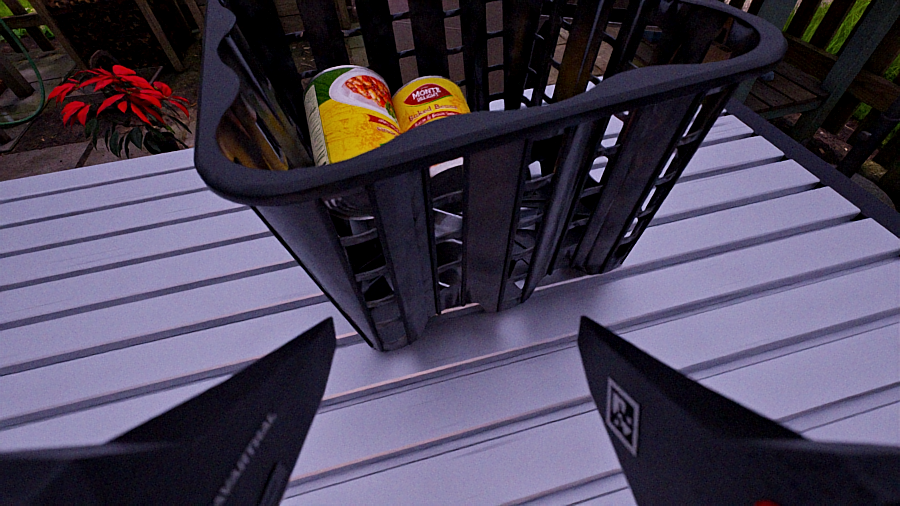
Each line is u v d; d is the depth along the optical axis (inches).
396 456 10.14
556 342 11.73
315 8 12.85
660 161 8.92
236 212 15.72
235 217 15.54
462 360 11.24
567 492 9.45
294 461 3.95
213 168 5.75
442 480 9.32
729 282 12.51
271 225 7.15
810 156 16.47
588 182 13.52
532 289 12.07
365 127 12.06
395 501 9.09
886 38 57.63
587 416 10.10
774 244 13.41
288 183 5.47
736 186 15.34
